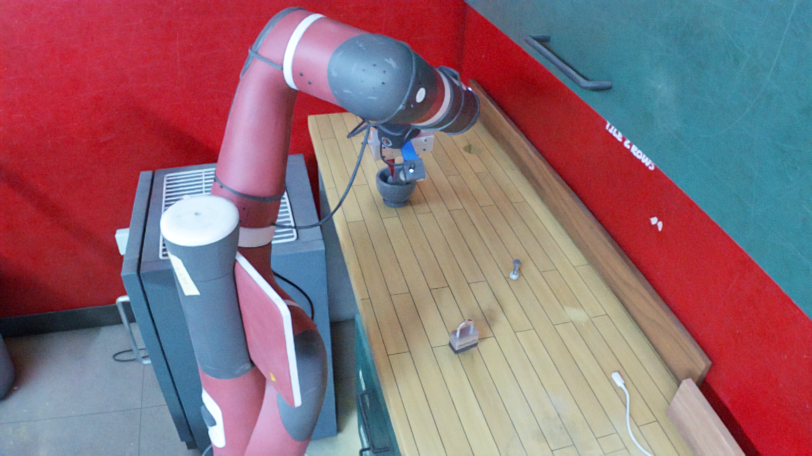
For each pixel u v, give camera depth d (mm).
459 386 1035
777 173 438
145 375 2103
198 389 1631
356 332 1518
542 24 793
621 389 1038
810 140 400
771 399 842
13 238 1946
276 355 621
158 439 1889
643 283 1140
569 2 716
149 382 2079
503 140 1722
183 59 1770
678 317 1068
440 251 1338
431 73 757
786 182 430
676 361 1050
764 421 859
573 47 725
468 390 1029
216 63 1808
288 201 1604
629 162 1168
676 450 932
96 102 1764
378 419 1338
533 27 820
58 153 1822
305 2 1772
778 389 827
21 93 1668
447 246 1354
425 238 1374
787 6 398
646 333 1139
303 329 806
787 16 400
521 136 1613
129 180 1956
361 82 695
